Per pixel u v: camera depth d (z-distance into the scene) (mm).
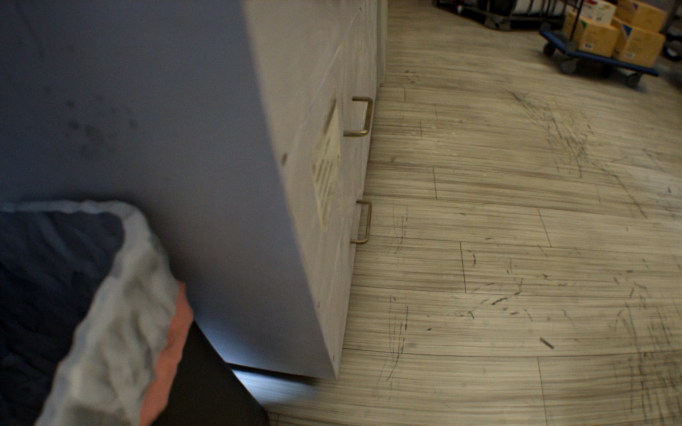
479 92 1369
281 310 315
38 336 336
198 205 205
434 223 844
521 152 1051
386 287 724
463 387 566
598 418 489
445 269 748
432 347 625
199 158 172
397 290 718
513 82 1465
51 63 125
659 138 1156
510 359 593
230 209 204
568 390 535
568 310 651
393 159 1032
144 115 151
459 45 1853
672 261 711
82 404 115
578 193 907
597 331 609
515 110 1259
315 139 248
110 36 116
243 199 195
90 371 123
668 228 793
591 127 1187
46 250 229
